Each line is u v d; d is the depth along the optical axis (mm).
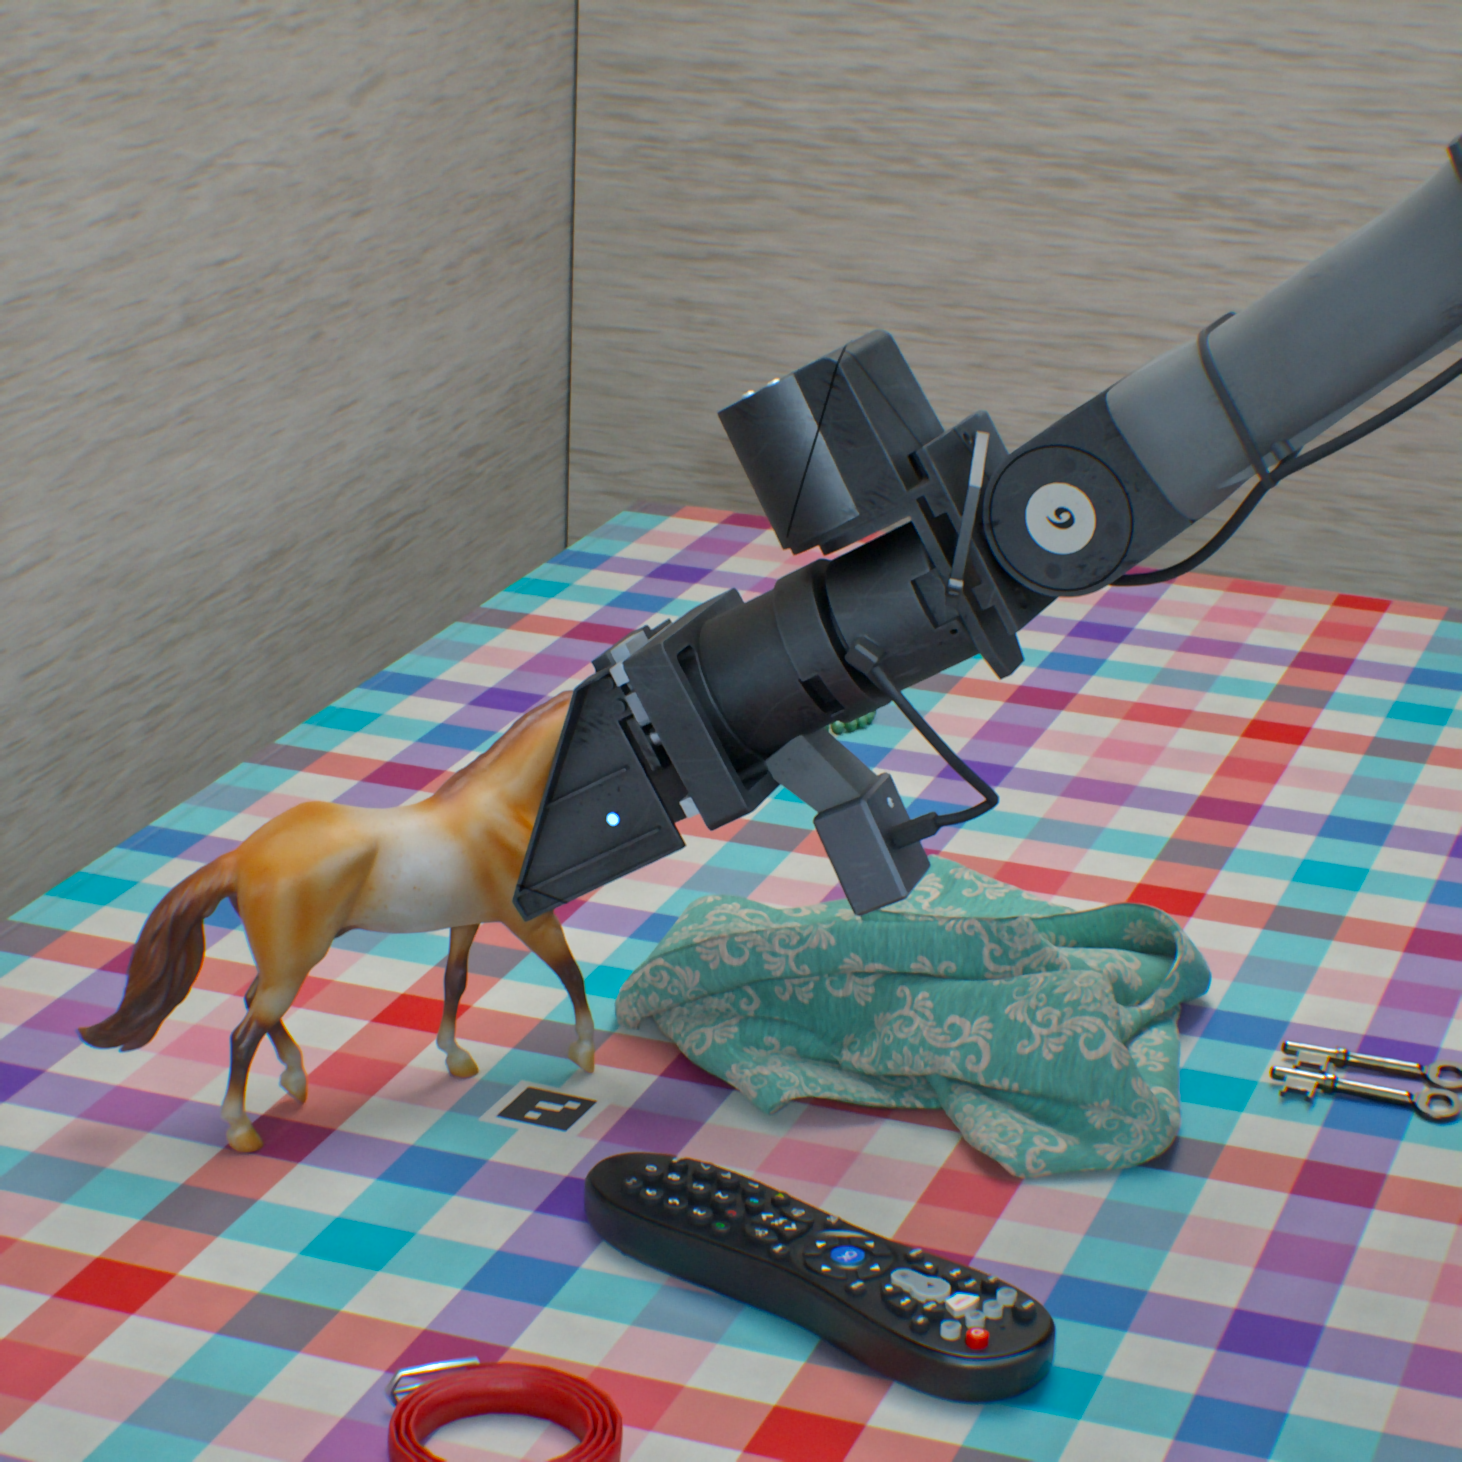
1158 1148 1318
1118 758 1764
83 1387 1141
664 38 2194
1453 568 2130
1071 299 2158
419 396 2065
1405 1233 1278
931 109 2151
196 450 1798
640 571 2047
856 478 1255
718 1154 1322
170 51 1709
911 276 2189
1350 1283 1240
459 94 2056
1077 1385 1165
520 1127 1337
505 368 2188
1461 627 1998
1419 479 2120
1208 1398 1160
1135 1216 1284
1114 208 2131
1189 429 1199
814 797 1310
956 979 1369
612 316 2265
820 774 1307
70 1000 1436
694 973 1395
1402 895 1598
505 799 1328
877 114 2163
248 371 1843
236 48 1775
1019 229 2156
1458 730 1824
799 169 2191
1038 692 1860
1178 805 1702
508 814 1326
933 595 1269
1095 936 1463
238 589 1869
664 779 1381
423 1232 1253
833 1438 1128
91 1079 1365
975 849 1636
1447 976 1510
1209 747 1785
